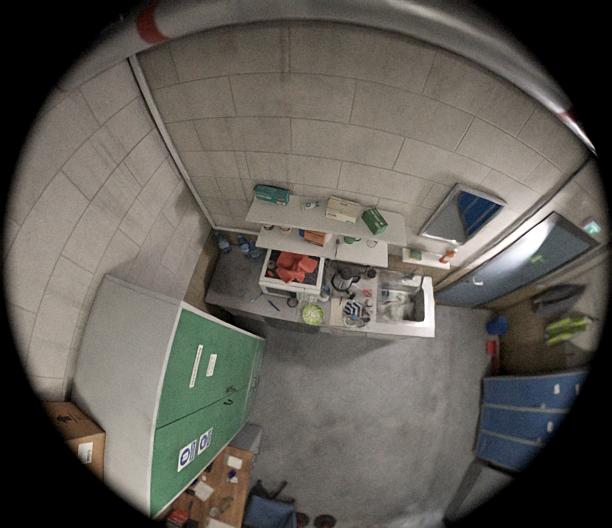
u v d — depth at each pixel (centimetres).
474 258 139.6
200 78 58.9
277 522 97.4
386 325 162.4
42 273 34.9
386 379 216.1
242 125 80.4
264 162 99.6
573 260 96.1
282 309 167.5
